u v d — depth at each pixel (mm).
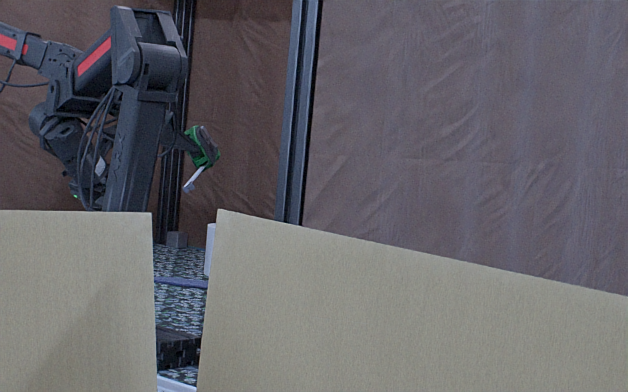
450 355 635
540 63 1792
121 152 1635
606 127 1986
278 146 2752
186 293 2236
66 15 2678
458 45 1595
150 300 842
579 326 570
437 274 646
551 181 1846
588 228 1976
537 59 1782
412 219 1567
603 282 2041
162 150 2940
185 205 2949
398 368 665
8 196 2622
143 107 1614
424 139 1566
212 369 805
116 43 1623
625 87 2015
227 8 2868
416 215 1573
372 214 1485
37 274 788
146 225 846
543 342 586
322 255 722
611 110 1992
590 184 1959
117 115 1962
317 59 1392
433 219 1601
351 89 1424
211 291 812
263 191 2786
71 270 804
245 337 778
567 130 1860
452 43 1586
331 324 712
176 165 2943
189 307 2088
